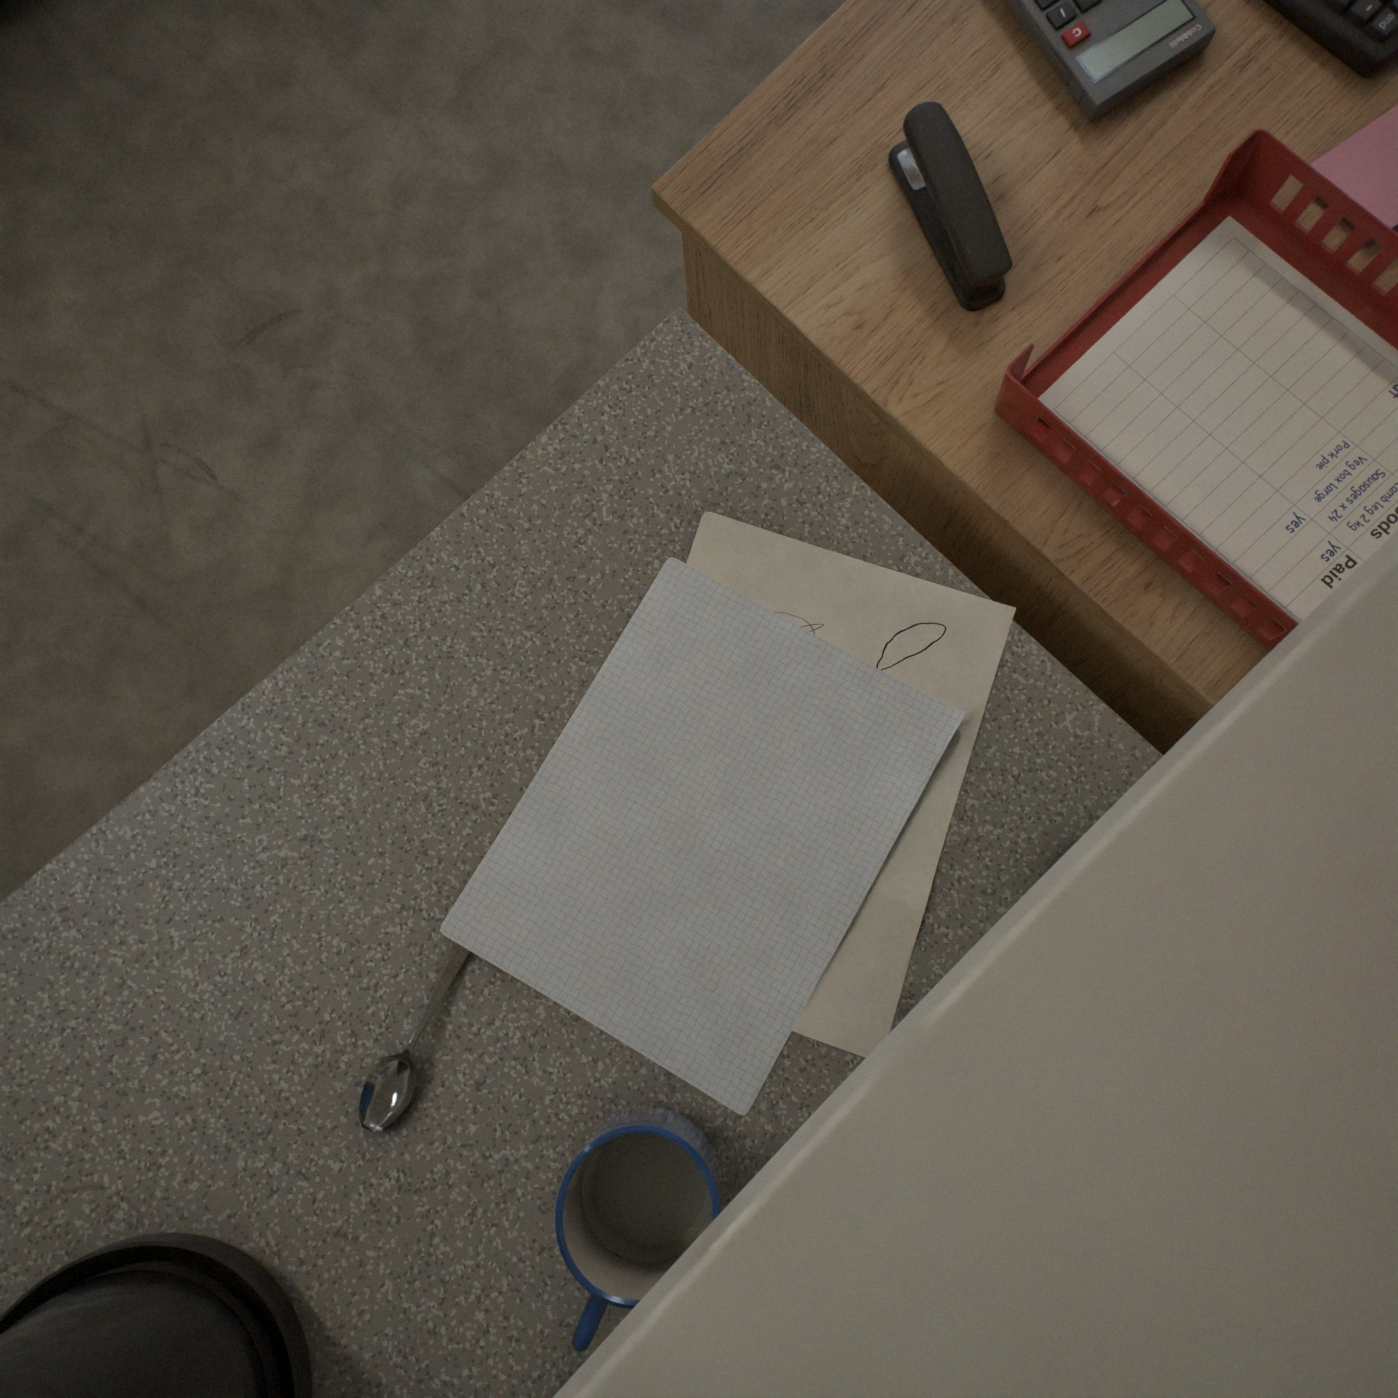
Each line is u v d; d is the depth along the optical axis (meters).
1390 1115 0.217
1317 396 0.973
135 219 1.838
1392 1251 0.213
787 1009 0.765
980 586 1.141
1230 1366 0.210
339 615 0.819
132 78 1.878
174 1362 0.650
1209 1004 0.221
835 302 1.005
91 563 1.744
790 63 1.044
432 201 1.837
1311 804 0.227
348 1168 0.755
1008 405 0.955
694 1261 0.217
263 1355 0.711
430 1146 0.756
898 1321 0.212
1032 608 1.087
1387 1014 0.220
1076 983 0.222
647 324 1.796
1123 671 1.042
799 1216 0.215
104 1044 0.772
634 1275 0.693
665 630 0.811
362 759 0.801
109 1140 0.761
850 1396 0.210
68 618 1.730
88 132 1.863
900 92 1.037
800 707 0.799
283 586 1.733
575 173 1.841
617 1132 0.662
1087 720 0.796
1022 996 0.221
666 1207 0.740
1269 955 0.222
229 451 1.771
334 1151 0.757
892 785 0.788
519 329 1.798
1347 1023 0.220
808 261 1.012
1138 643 0.954
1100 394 0.978
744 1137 0.753
